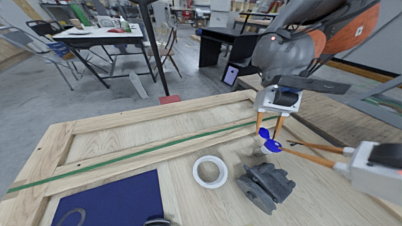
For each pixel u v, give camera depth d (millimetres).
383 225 273
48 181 297
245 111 560
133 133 439
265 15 1019
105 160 344
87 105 1279
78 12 1282
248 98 621
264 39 281
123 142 409
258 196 239
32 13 3273
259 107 294
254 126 469
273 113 533
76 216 261
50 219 258
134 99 1394
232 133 438
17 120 1083
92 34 1081
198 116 522
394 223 277
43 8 3772
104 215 264
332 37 433
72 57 1284
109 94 1449
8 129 1006
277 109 285
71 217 260
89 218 260
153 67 2131
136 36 1114
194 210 280
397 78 952
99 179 307
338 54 2408
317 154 400
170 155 363
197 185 319
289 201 301
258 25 1754
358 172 149
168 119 500
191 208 282
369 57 2083
